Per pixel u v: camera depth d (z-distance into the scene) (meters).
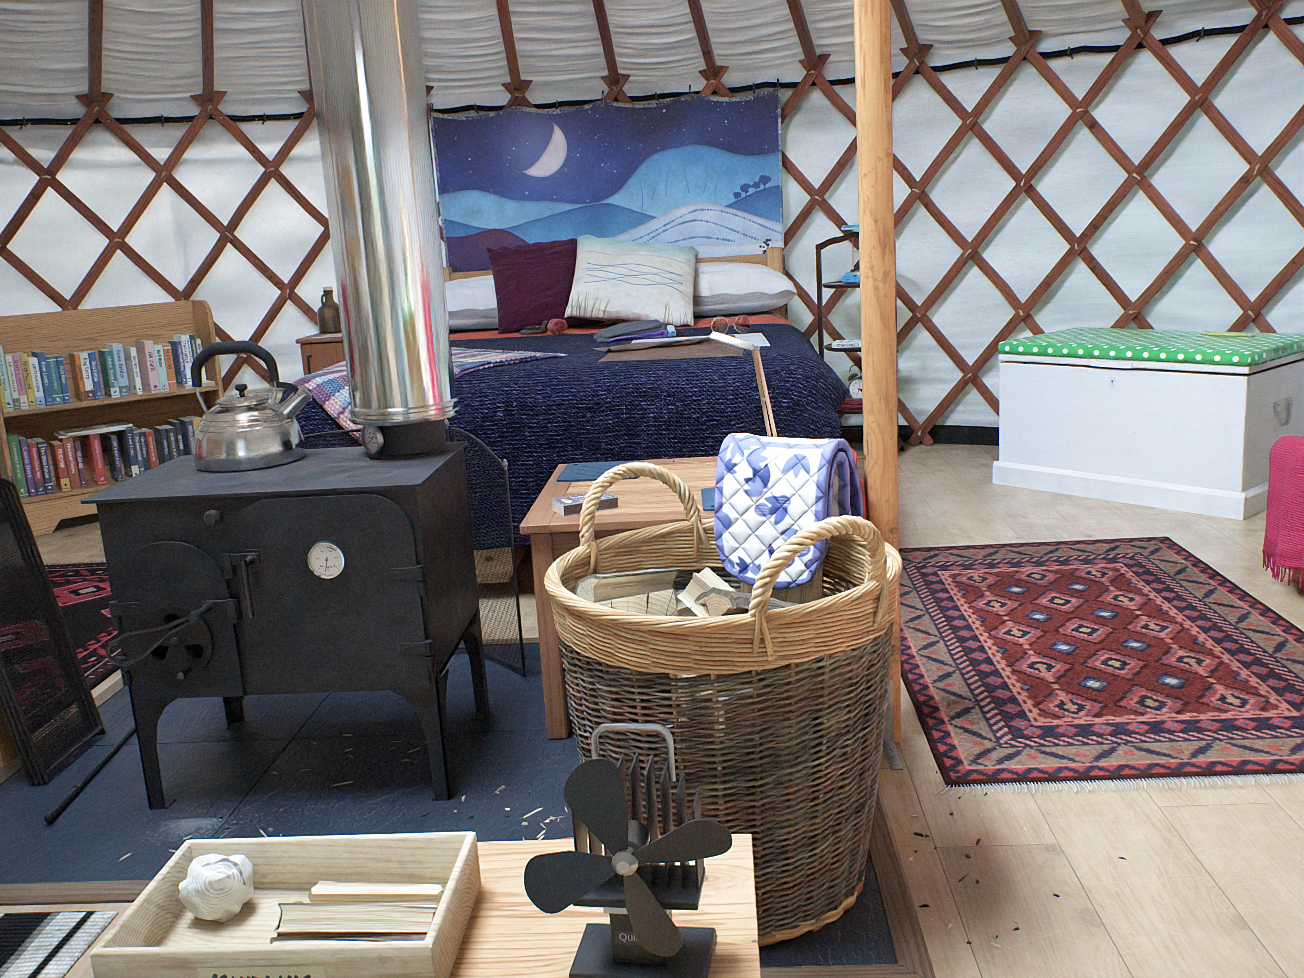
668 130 4.754
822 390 2.968
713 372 2.986
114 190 4.540
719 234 4.843
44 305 4.463
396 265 2.028
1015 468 4.063
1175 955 1.510
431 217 2.069
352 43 1.941
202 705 2.526
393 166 1.996
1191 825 1.819
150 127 4.564
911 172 4.682
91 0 3.865
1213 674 2.371
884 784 2.012
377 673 1.970
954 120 4.570
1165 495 3.658
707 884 1.027
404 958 0.875
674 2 4.355
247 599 1.897
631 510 2.198
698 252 4.403
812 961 1.529
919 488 4.136
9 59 4.072
